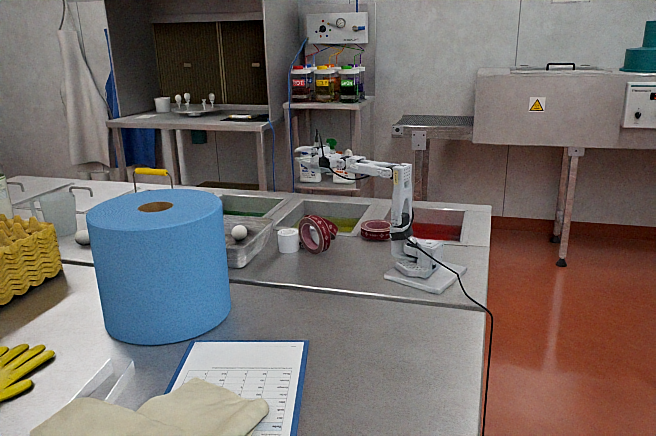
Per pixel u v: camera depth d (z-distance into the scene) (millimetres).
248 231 1592
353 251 1474
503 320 2833
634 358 2489
